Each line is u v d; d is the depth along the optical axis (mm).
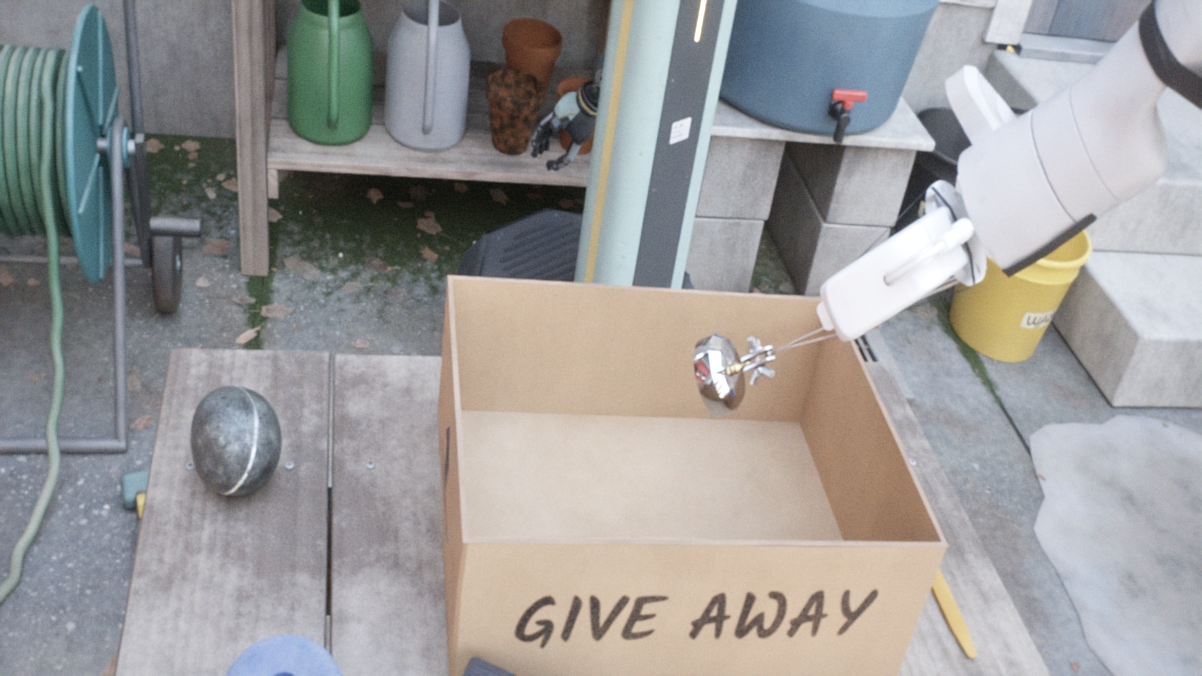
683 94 1848
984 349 2722
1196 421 2687
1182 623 2179
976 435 2499
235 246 2527
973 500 2338
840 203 2626
